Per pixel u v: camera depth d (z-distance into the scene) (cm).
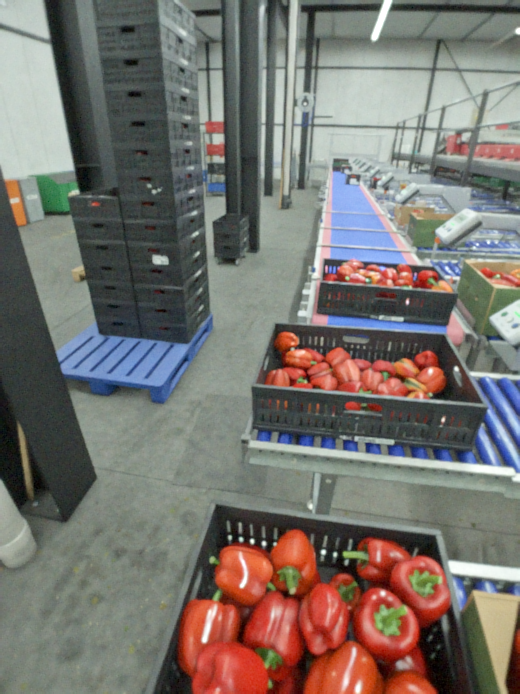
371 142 1700.8
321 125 1696.1
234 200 771.0
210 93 1716.7
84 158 306.4
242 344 319.3
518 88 1485.3
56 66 262.5
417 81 1545.6
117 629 128.9
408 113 1613.2
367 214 413.8
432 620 47.0
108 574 146.4
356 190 638.3
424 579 48.4
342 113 1662.5
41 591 139.2
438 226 271.8
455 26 1279.5
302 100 867.9
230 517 64.6
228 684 37.3
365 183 786.1
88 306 387.4
